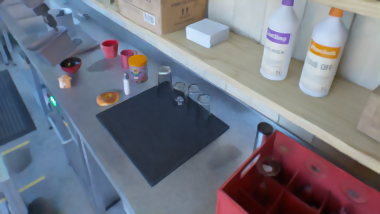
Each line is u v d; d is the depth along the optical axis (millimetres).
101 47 1797
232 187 728
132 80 1436
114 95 1300
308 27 841
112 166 970
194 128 1140
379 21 689
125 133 1108
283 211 807
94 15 2213
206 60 874
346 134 594
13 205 1175
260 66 848
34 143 2141
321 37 643
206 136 1095
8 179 1115
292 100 698
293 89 741
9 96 2653
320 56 659
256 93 726
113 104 1278
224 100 1247
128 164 980
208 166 980
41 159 2008
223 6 1092
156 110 1239
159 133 1112
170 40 1001
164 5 983
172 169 951
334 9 625
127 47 1806
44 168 1939
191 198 870
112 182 930
